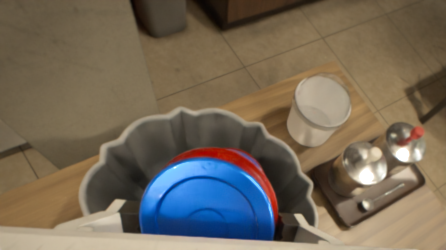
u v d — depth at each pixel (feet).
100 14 1.281
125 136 0.854
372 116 1.488
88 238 0.245
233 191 0.348
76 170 1.111
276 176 1.090
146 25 4.004
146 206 0.353
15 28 1.148
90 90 1.593
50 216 1.049
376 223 1.326
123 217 0.364
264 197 0.347
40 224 1.036
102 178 0.849
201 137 1.029
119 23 1.362
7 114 1.443
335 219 1.288
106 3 1.255
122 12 1.326
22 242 0.225
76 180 1.101
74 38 1.307
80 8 1.216
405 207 1.383
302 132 1.264
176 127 0.957
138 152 0.946
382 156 1.184
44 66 1.341
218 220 0.368
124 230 0.377
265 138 0.957
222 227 0.373
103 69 1.526
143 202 0.351
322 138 1.286
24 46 1.222
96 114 1.766
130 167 0.963
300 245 0.299
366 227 1.310
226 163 0.328
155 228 0.369
